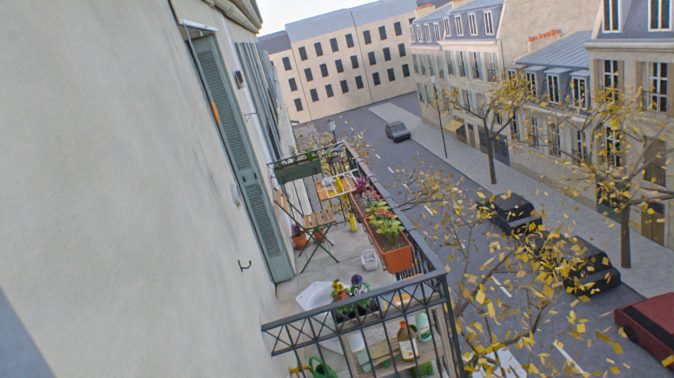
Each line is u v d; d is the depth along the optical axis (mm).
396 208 2702
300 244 4666
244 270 1926
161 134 1317
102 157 888
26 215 607
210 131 2081
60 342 600
